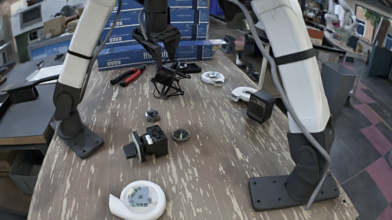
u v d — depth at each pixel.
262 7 0.222
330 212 0.274
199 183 0.349
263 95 0.484
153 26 0.445
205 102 0.579
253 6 0.230
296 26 0.209
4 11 3.823
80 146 0.387
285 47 0.232
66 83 0.333
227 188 0.340
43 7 2.766
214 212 0.299
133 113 0.520
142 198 0.293
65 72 0.325
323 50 1.721
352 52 1.788
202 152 0.415
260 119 0.497
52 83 0.651
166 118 0.508
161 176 0.358
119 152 0.400
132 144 0.381
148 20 0.434
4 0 3.508
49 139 0.467
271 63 0.249
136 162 0.382
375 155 1.400
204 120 0.508
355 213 0.257
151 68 0.782
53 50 1.748
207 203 0.313
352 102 2.346
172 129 0.473
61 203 0.274
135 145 0.369
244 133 0.470
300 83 0.236
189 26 0.867
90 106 0.541
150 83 0.669
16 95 0.510
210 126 0.488
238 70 0.800
